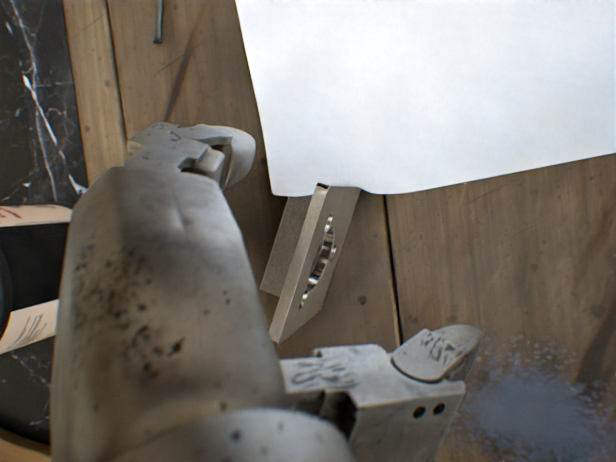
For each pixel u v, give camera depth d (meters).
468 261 0.304
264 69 0.325
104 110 0.358
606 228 0.285
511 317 0.300
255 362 0.102
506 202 0.297
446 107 0.300
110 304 0.099
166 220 0.117
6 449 0.377
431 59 0.301
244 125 0.333
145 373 0.092
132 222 0.113
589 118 0.282
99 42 0.355
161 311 0.099
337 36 0.313
